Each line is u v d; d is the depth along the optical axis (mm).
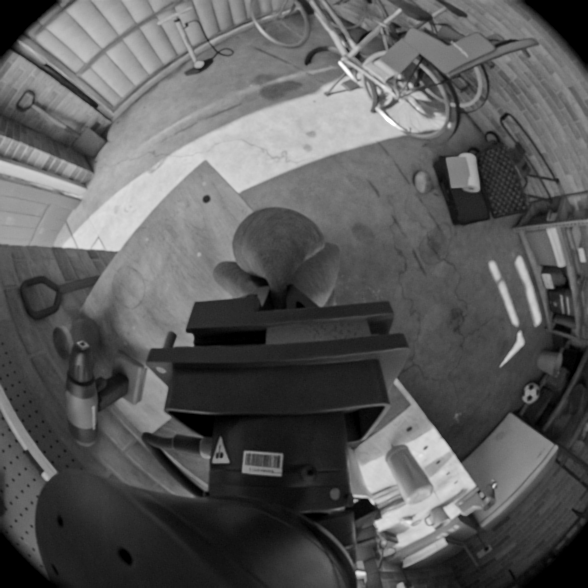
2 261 307
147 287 472
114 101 1078
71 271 643
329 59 1187
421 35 383
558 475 567
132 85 1070
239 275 252
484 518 772
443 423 1479
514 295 1385
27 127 480
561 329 1266
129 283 471
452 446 1514
